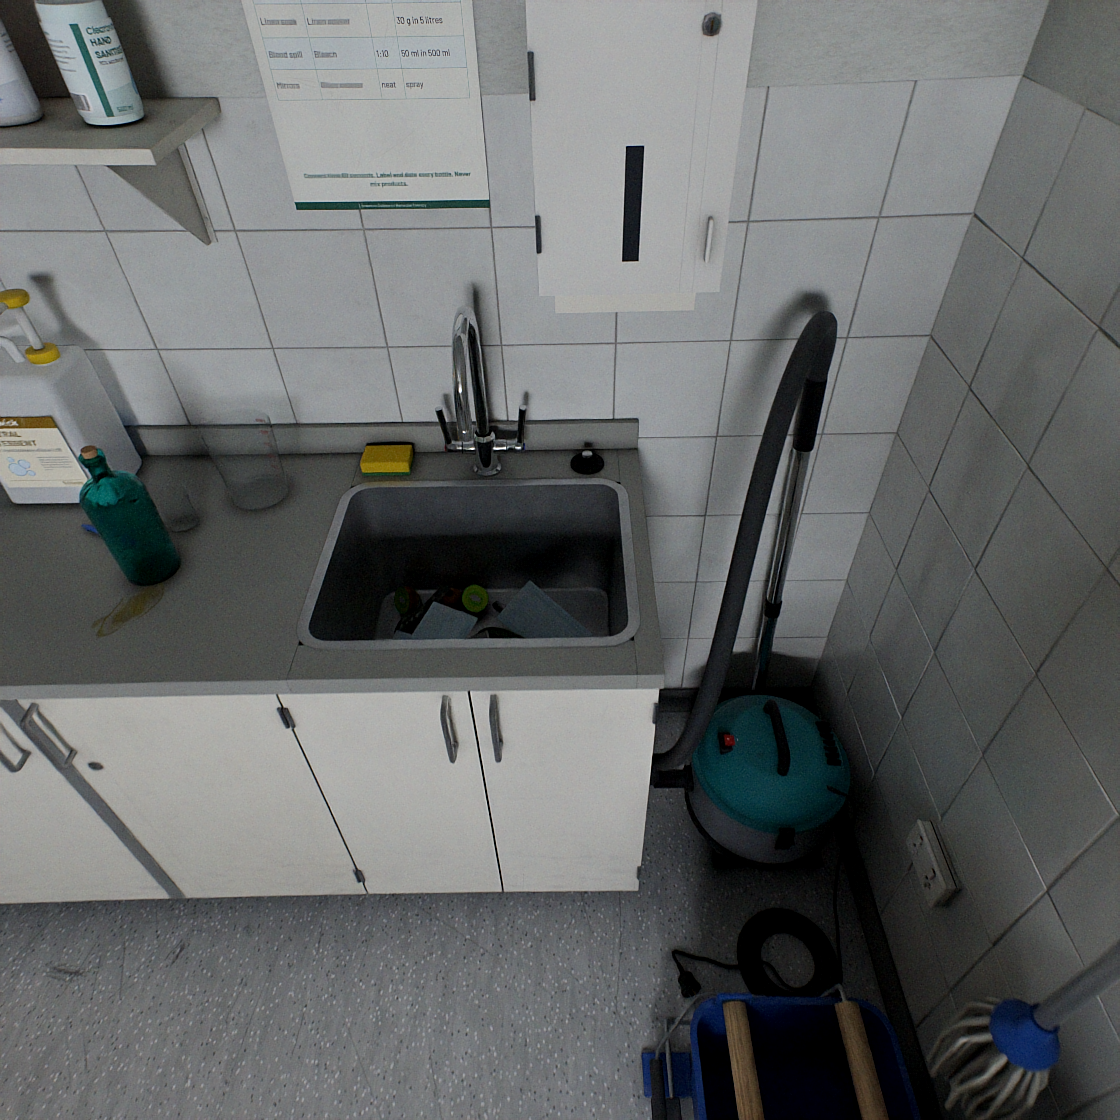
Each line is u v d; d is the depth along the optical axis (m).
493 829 1.464
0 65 0.941
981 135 1.119
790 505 1.496
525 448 1.472
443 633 1.397
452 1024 1.556
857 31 1.033
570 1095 1.467
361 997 1.596
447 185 1.157
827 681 1.892
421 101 1.082
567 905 1.720
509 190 1.166
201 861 1.519
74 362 1.267
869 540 1.609
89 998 1.613
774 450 1.088
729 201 1.038
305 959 1.652
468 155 1.129
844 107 1.092
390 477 1.421
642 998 1.582
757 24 1.026
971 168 1.149
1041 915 1.049
